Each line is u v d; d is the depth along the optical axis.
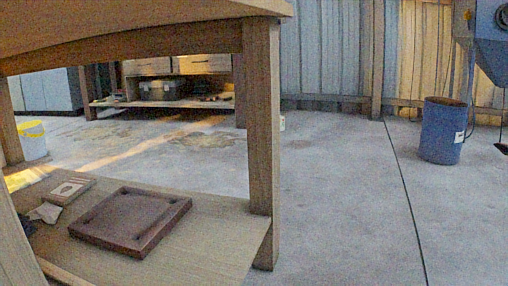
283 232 1.157
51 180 1.143
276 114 0.819
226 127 2.478
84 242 0.766
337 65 2.654
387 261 0.946
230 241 0.779
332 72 2.691
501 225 1.012
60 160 1.945
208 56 2.294
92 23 0.451
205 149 2.032
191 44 0.829
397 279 0.859
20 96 3.395
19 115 3.624
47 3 0.198
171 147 2.096
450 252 0.929
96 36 0.922
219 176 1.644
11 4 0.168
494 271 0.794
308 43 2.668
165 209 0.876
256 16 0.698
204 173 1.686
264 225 0.841
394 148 1.905
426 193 1.339
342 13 2.484
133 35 0.876
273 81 0.763
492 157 1.661
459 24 1.886
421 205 1.247
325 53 2.651
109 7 0.299
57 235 0.788
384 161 1.722
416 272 0.872
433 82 2.408
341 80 2.711
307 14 2.576
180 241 0.783
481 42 1.630
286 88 2.882
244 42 0.729
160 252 0.739
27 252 0.165
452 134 1.541
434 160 1.641
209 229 0.832
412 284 0.826
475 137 2.034
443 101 1.739
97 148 2.145
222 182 1.577
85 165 1.847
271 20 0.707
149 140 2.260
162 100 2.681
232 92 2.875
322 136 2.181
